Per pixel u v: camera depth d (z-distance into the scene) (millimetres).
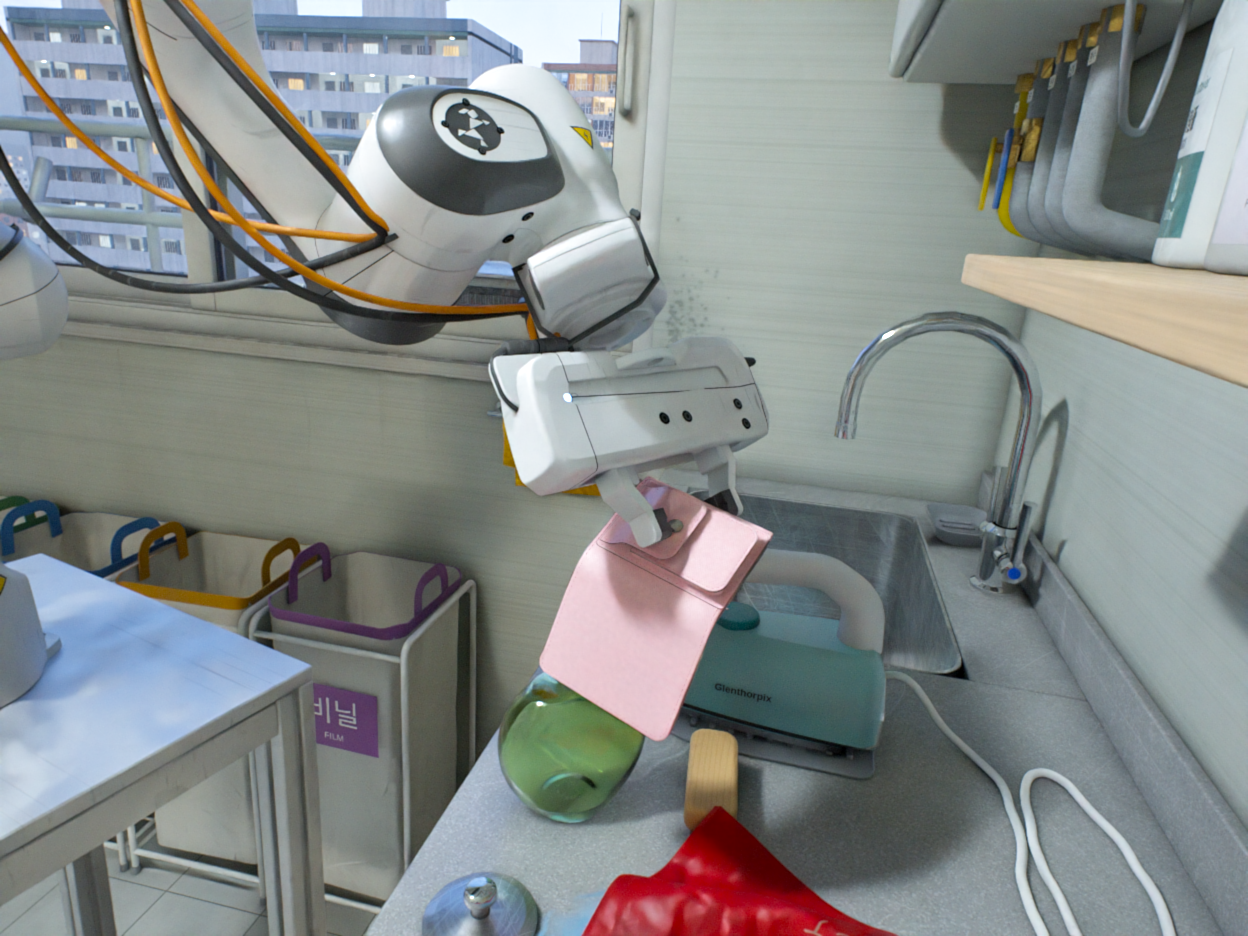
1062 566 905
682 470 1379
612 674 484
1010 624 899
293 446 1562
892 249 1215
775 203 1235
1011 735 698
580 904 500
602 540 498
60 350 1625
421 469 1510
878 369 1268
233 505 1634
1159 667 658
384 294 498
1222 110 376
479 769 613
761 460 1353
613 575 486
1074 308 280
